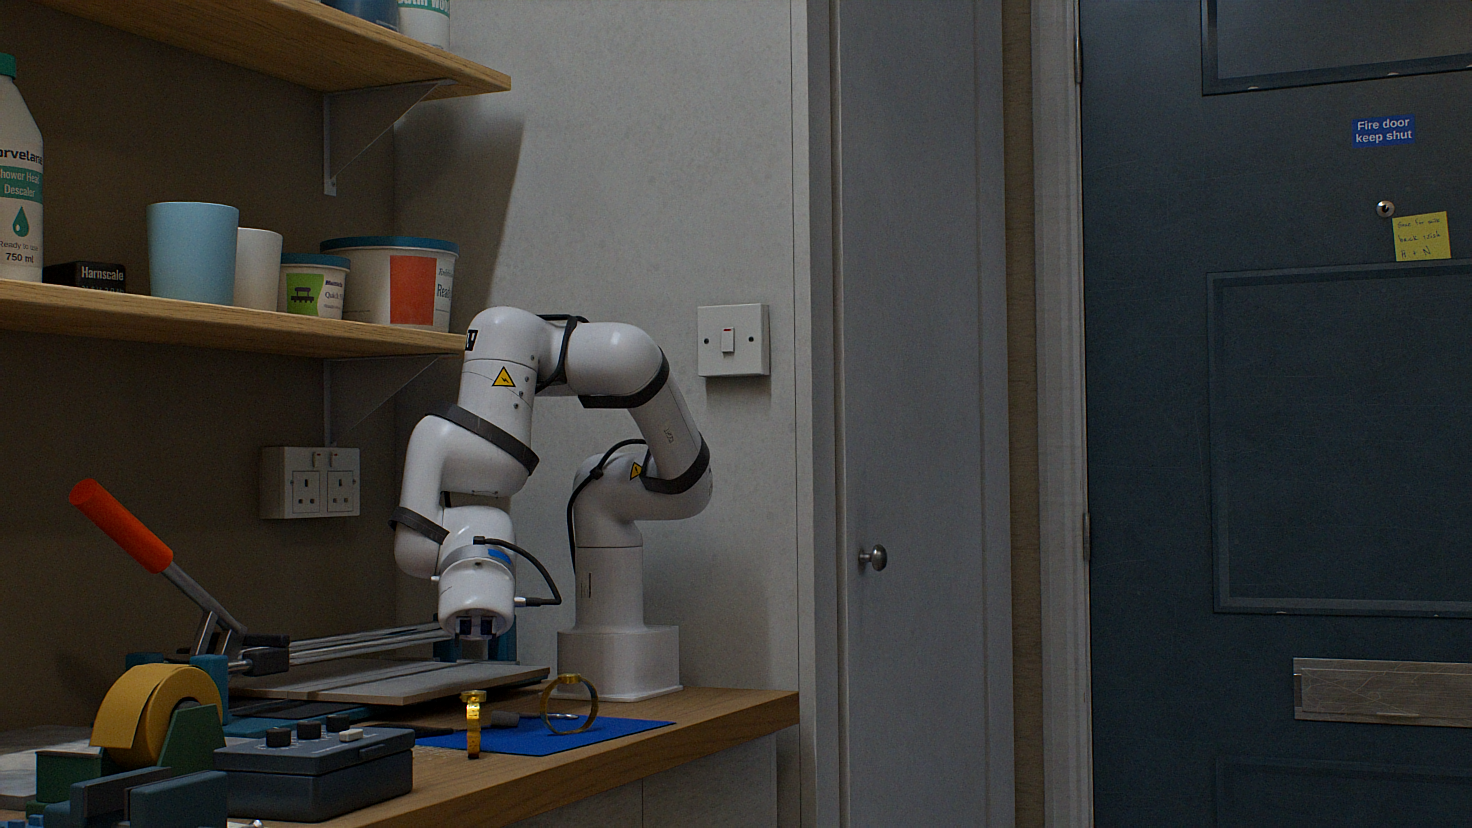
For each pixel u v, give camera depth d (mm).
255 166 2092
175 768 1362
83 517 1830
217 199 2030
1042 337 2837
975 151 2716
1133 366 2792
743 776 1968
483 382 1795
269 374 2106
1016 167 2882
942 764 2488
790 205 2102
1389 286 2633
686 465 1941
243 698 1888
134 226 1908
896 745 2313
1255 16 2728
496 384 1794
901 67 2402
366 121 2196
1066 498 2817
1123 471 2793
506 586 1720
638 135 2192
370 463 2284
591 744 1656
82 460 1831
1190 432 2751
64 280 1725
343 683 1923
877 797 2219
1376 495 2632
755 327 2089
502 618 1697
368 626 2271
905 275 2395
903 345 2380
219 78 2038
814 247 2103
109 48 1881
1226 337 2732
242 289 1818
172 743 1360
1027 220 2871
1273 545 2693
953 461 2572
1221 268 2738
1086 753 2797
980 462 2697
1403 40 2635
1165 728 2754
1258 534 2703
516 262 2262
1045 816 2812
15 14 1764
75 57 1836
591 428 2208
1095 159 2827
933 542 2477
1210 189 2749
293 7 1824
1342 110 2669
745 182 2128
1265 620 2695
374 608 2284
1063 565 2814
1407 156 2628
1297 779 2668
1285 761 2671
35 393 1775
